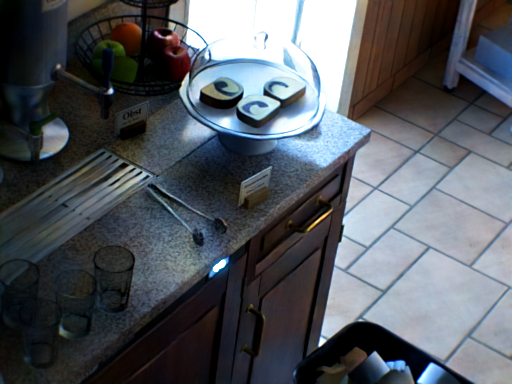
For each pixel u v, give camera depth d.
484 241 3.886
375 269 3.718
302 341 2.923
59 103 2.607
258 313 2.544
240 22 4.211
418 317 3.568
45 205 2.333
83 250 2.242
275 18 4.107
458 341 3.506
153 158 2.489
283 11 4.074
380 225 3.890
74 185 2.392
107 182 2.411
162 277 2.209
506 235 3.924
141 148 2.512
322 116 2.491
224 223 2.306
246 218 2.371
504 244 3.885
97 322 2.098
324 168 2.531
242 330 2.579
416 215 3.953
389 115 4.399
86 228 2.292
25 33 2.267
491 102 4.552
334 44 4.035
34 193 2.359
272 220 2.419
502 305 3.651
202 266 2.246
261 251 2.508
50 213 2.354
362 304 3.587
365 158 4.171
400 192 4.041
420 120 4.397
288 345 2.855
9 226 2.272
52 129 2.479
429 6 4.487
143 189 2.405
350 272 3.694
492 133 4.387
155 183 2.425
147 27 2.898
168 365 2.351
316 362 2.706
